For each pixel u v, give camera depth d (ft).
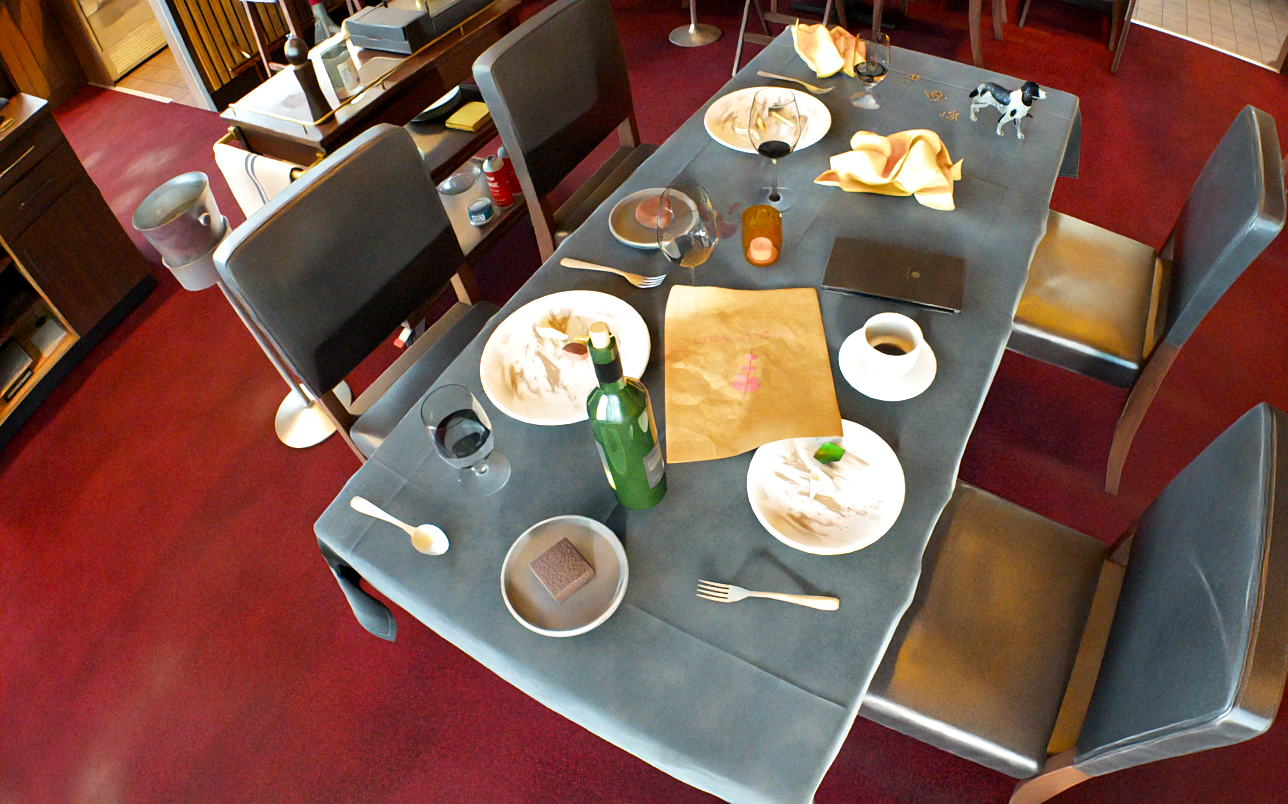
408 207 4.492
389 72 5.389
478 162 8.343
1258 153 3.852
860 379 3.553
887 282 3.958
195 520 5.951
